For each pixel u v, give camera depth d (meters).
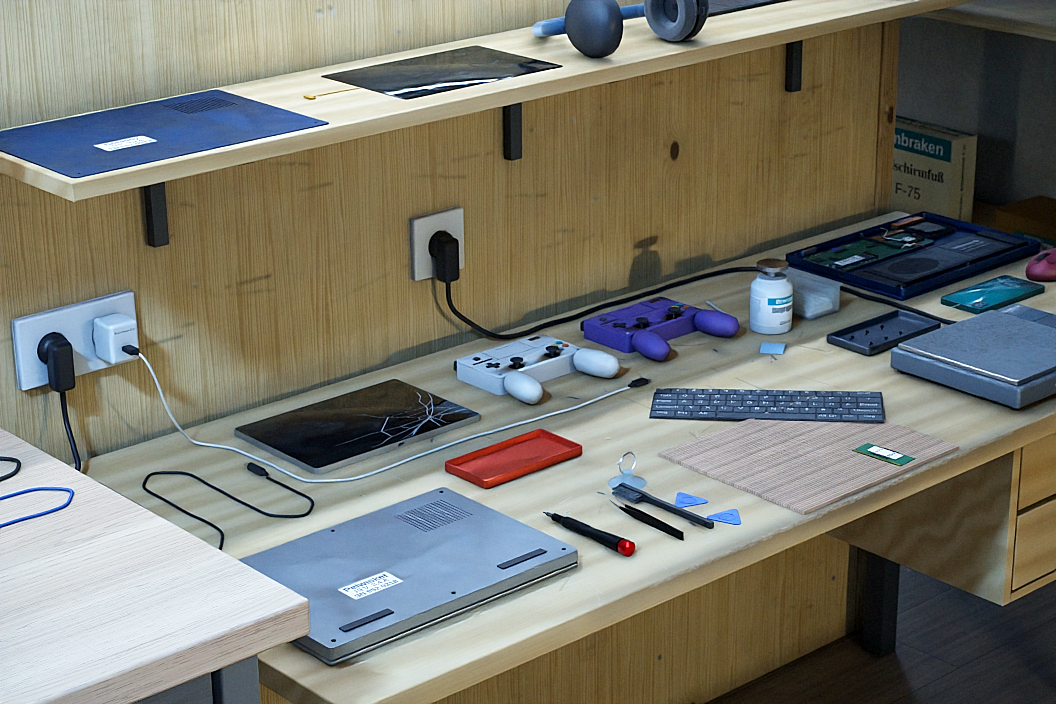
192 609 1.873
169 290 2.589
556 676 3.227
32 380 2.481
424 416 2.637
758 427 2.603
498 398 2.711
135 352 2.487
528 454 2.535
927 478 2.502
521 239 2.953
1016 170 5.377
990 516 2.717
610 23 2.635
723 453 2.530
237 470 2.508
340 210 2.731
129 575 1.936
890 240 3.267
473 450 2.556
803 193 3.323
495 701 3.152
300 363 2.751
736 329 2.891
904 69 5.564
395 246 2.806
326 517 2.384
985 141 5.427
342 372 2.801
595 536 2.310
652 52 2.709
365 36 2.688
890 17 2.967
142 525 2.035
